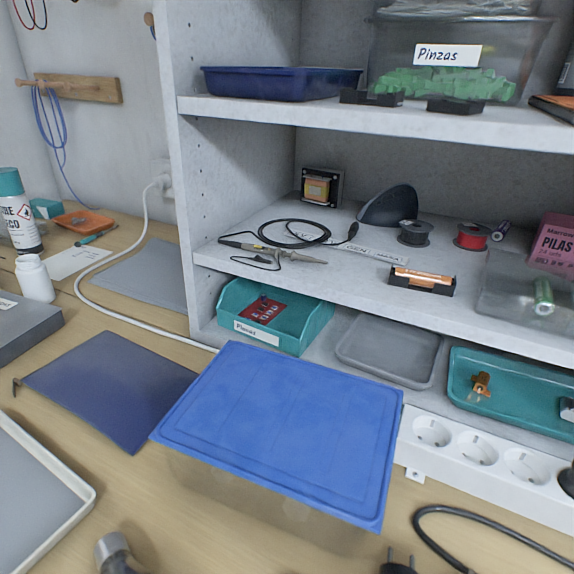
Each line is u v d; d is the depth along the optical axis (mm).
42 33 938
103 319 651
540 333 390
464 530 373
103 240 927
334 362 543
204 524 370
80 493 389
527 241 597
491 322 404
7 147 1025
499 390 503
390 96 383
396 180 700
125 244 911
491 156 617
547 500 364
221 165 542
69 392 486
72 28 893
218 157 531
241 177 599
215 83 424
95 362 518
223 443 351
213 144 513
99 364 515
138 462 425
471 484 397
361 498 311
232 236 579
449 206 679
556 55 529
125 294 716
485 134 316
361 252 533
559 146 298
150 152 957
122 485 402
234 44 501
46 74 971
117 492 395
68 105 1008
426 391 500
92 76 911
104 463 422
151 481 406
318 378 427
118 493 394
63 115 1032
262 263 505
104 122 979
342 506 307
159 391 489
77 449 436
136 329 630
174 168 474
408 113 347
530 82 554
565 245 507
